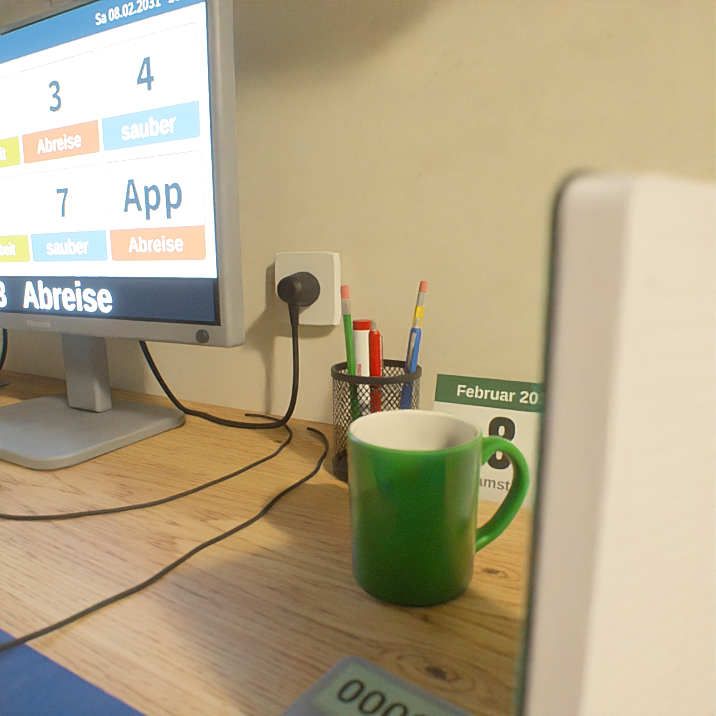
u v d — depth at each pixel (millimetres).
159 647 271
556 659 105
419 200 553
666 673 121
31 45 520
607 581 101
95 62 486
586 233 89
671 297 97
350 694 211
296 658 264
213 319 475
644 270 91
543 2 468
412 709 203
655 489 105
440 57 518
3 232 588
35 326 592
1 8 818
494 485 437
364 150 572
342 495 450
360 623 290
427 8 516
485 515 414
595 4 449
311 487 466
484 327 544
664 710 124
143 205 489
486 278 535
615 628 106
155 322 509
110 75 481
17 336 939
